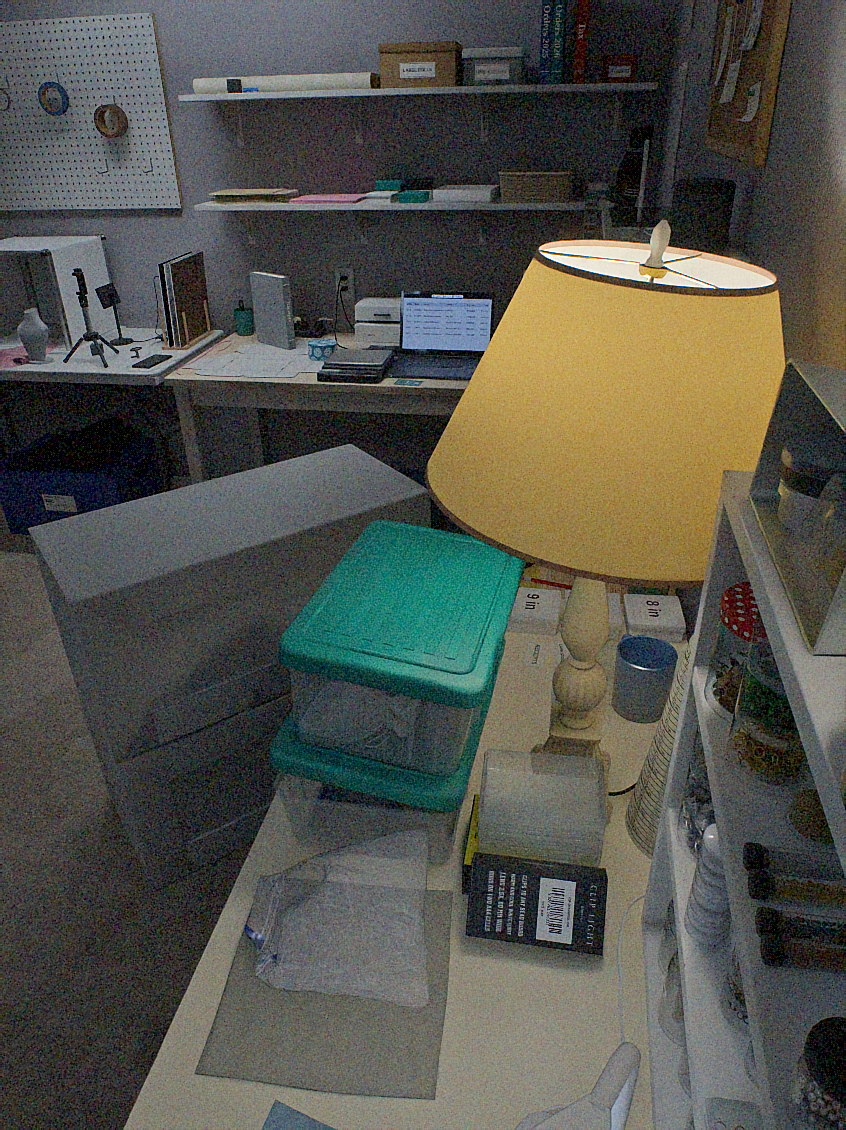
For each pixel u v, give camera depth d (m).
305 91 2.452
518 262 2.819
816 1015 0.394
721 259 0.727
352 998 0.762
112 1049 1.441
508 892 0.797
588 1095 0.380
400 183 2.654
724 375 0.603
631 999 0.758
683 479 0.611
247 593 1.568
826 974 0.413
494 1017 0.746
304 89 2.530
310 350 2.694
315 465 1.860
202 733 1.636
